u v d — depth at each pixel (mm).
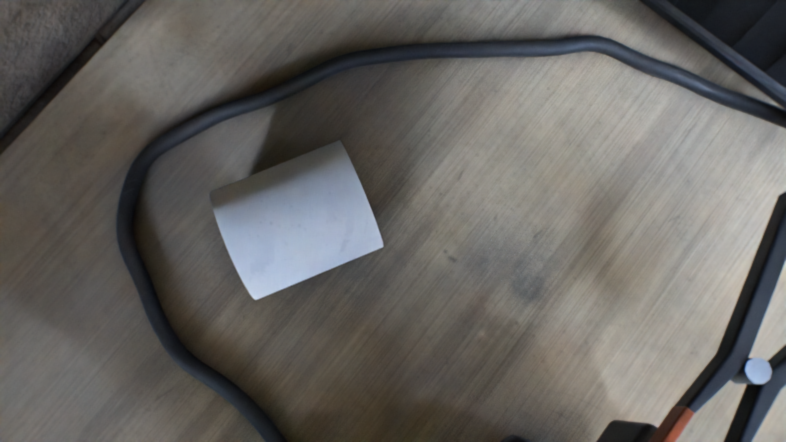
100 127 492
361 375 455
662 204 477
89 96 497
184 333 462
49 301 467
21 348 461
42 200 481
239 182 426
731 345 319
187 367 448
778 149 484
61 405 453
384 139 488
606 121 489
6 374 458
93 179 484
